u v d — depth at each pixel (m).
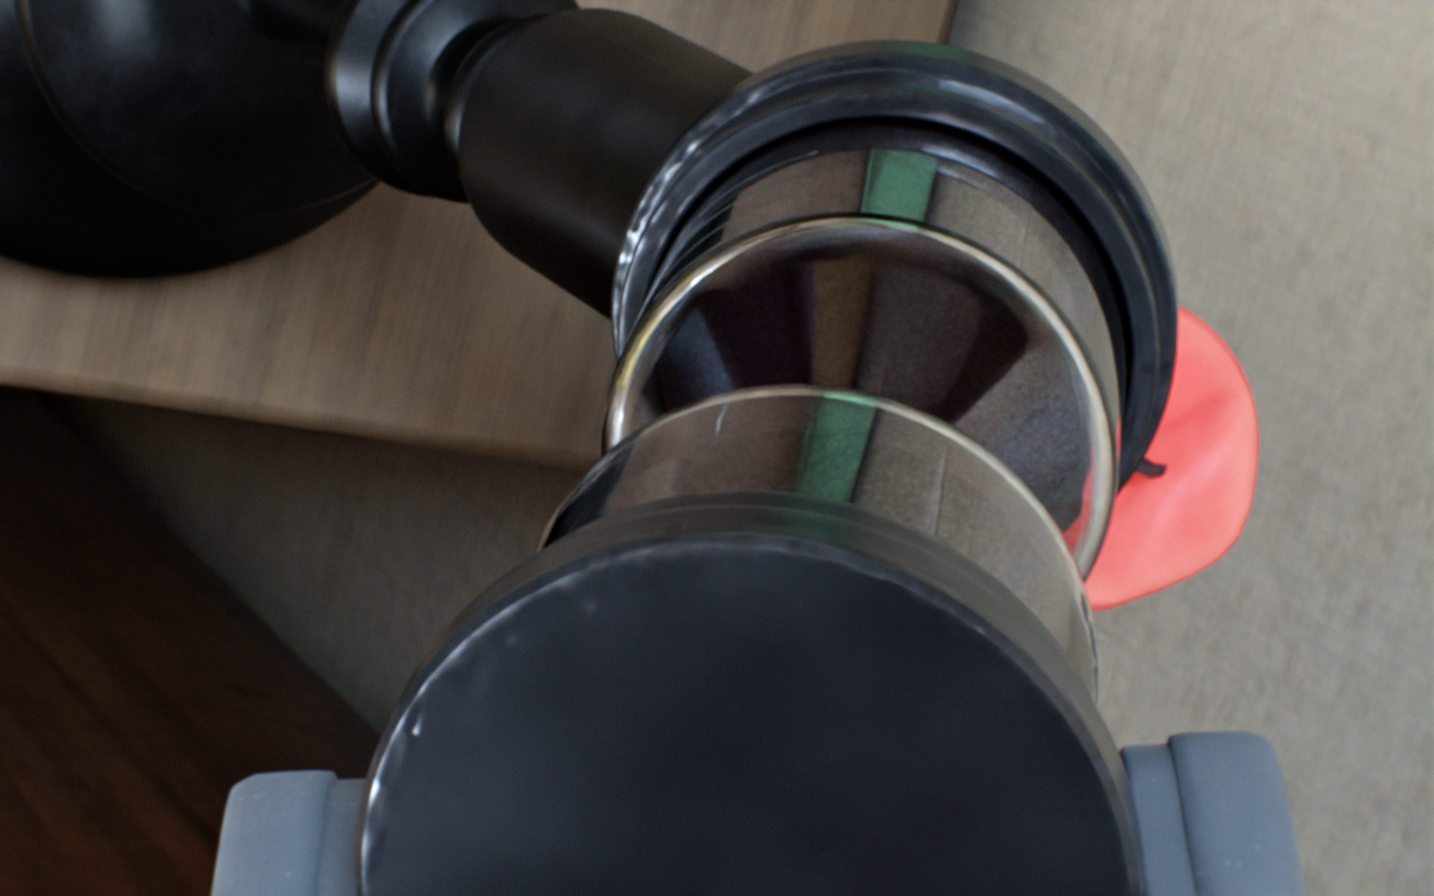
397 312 0.701
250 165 0.606
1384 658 0.617
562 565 0.236
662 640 0.236
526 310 0.713
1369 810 0.615
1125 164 0.334
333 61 0.532
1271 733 0.638
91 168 0.636
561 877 0.243
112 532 0.983
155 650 0.897
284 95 0.598
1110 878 0.238
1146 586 0.401
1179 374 0.398
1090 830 0.237
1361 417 0.630
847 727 0.237
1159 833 0.253
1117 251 0.327
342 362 0.699
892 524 0.242
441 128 0.526
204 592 0.954
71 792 0.789
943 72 0.330
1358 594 0.624
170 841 0.777
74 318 0.673
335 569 0.949
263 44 0.593
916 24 0.732
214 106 0.595
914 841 0.239
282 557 0.976
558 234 0.474
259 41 0.593
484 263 0.706
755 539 0.234
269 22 0.590
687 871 0.242
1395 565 0.618
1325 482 0.635
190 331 0.684
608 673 0.237
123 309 0.677
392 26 0.523
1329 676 0.628
